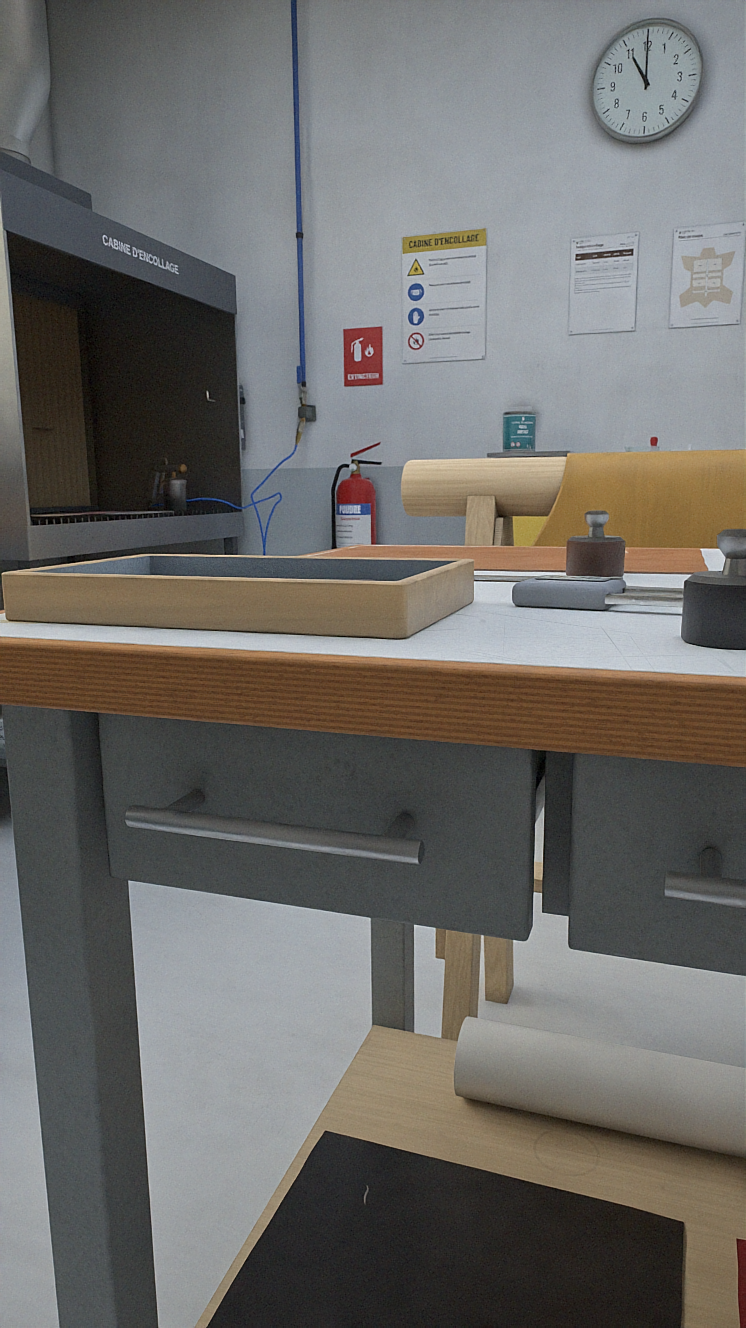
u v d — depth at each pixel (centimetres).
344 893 50.7
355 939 198.1
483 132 298.8
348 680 41.9
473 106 298.4
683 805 43.5
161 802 53.7
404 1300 83.7
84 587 53.0
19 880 56.9
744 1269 86.6
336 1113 109.1
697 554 98.2
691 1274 86.4
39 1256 117.1
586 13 282.4
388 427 328.0
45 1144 60.5
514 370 309.6
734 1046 159.0
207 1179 129.8
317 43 311.3
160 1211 124.2
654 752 37.8
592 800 45.0
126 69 335.9
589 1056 105.1
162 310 336.9
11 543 234.2
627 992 176.2
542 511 137.1
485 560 93.6
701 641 44.0
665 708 37.3
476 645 45.2
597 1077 103.3
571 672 38.6
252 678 43.5
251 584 49.3
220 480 342.0
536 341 305.5
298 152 315.2
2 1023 168.4
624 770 44.2
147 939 199.1
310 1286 85.3
